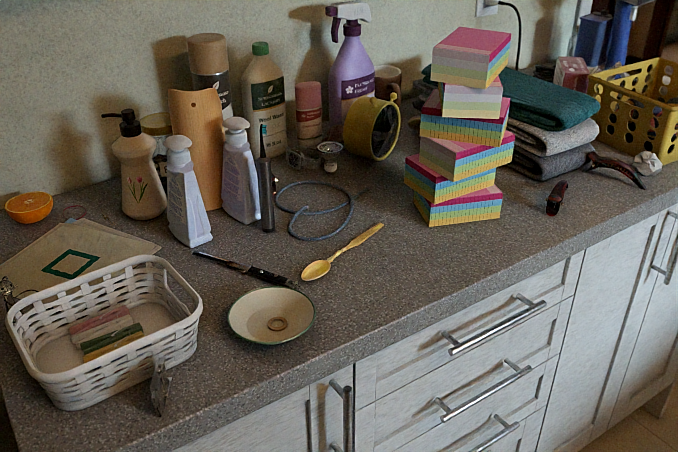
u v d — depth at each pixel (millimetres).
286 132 1210
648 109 1153
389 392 957
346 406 838
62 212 1045
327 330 803
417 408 1040
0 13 938
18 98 1006
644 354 1507
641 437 1768
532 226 1005
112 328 788
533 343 1169
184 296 861
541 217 1028
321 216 1032
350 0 1272
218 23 1139
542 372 1228
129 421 681
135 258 818
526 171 1139
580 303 1187
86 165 1119
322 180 1134
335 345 780
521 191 1099
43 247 952
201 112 959
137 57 1085
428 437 1088
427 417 1056
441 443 1142
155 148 984
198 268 914
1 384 725
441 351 988
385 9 1330
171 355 735
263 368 748
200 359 760
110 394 707
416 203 1054
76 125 1078
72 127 1076
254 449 851
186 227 940
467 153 923
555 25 1654
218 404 704
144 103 1129
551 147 1080
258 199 1006
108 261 921
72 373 649
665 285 1388
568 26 1685
